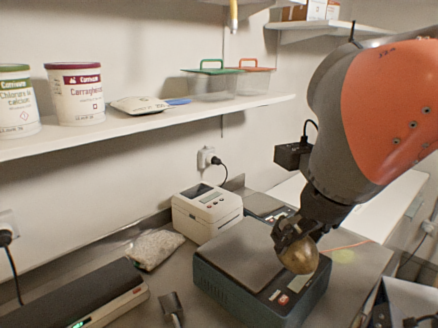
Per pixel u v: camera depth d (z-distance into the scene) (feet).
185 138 3.395
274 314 1.922
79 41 2.270
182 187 3.596
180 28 2.906
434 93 0.741
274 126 4.733
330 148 1.045
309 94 1.137
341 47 1.062
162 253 2.873
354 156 0.969
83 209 2.714
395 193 4.412
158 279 2.646
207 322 2.230
